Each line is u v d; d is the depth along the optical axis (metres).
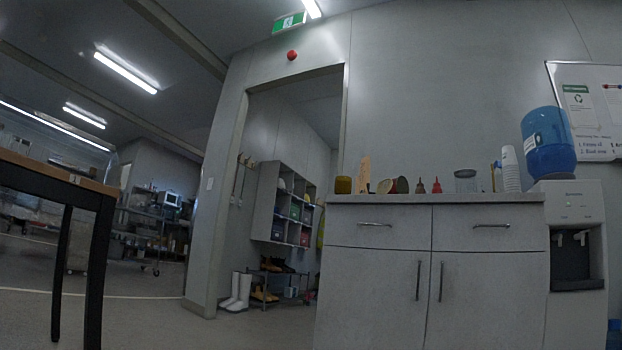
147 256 5.059
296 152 3.872
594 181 0.664
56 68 2.562
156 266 3.084
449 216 0.844
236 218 2.663
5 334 0.532
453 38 1.518
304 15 2.008
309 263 4.213
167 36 2.196
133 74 2.955
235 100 2.380
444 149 1.385
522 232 0.707
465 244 0.794
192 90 3.439
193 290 1.999
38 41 1.948
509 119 1.235
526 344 0.601
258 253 2.992
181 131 4.895
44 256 1.925
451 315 0.752
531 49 1.232
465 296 0.748
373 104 1.674
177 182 6.245
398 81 1.632
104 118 4.345
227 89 2.507
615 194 0.832
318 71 2.030
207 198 2.188
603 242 0.603
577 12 1.081
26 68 2.386
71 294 1.314
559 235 0.737
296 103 3.657
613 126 0.880
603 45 0.961
